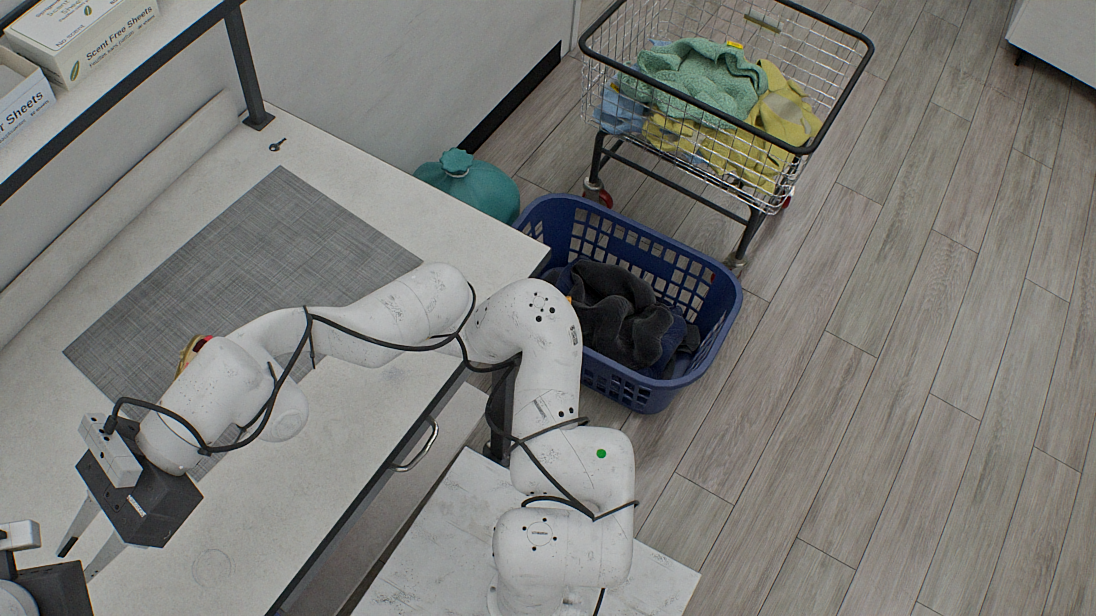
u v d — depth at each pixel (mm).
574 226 2679
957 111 3081
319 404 1362
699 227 2700
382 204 1588
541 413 1098
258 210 1566
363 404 1366
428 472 1962
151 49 1076
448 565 1328
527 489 1087
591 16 3245
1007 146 2997
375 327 1023
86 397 1346
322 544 1246
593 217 2701
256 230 1541
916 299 2589
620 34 3193
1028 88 3203
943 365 2462
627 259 2446
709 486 2232
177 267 1490
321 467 1305
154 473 865
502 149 2842
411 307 1052
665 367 2380
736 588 2086
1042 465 2291
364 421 1350
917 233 2735
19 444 1292
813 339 2493
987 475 2271
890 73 3171
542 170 2799
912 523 2189
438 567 1325
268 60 1711
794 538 2161
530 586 1082
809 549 2146
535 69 2937
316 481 1292
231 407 893
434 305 1068
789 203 2774
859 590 2088
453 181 2261
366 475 1302
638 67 2437
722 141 2257
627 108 2347
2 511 1229
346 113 2067
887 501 2223
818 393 2395
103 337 1406
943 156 2941
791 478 2252
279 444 1322
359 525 1886
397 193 1603
